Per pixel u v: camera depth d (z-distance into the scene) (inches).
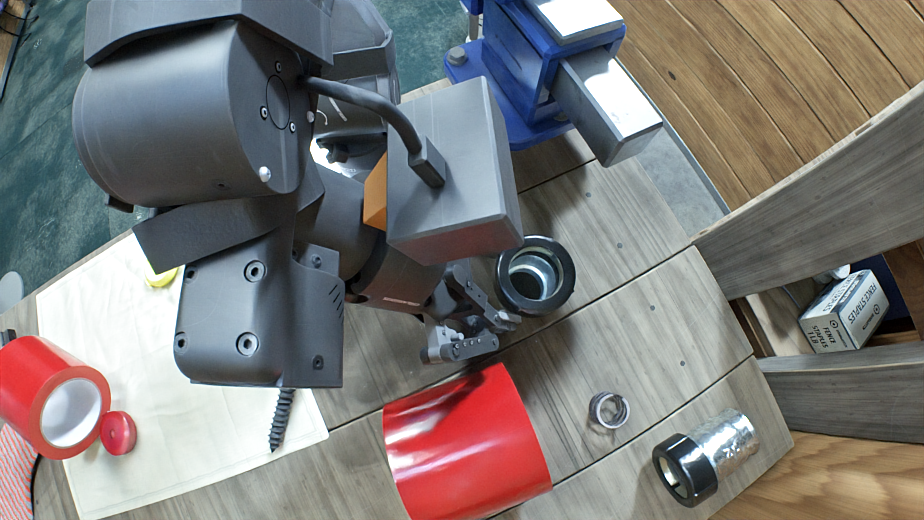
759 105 39.48
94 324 14.57
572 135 16.97
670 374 13.72
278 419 12.86
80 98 3.08
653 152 56.57
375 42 9.51
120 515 11.97
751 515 11.05
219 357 4.25
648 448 12.91
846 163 8.51
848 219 9.07
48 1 81.60
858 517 7.32
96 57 3.01
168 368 14.01
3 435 12.35
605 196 16.04
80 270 15.42
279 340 4.72
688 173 55.41
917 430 7.62
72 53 70.41
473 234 5.31
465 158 5.36
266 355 4.38
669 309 14.49
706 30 41.51
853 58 25.71
